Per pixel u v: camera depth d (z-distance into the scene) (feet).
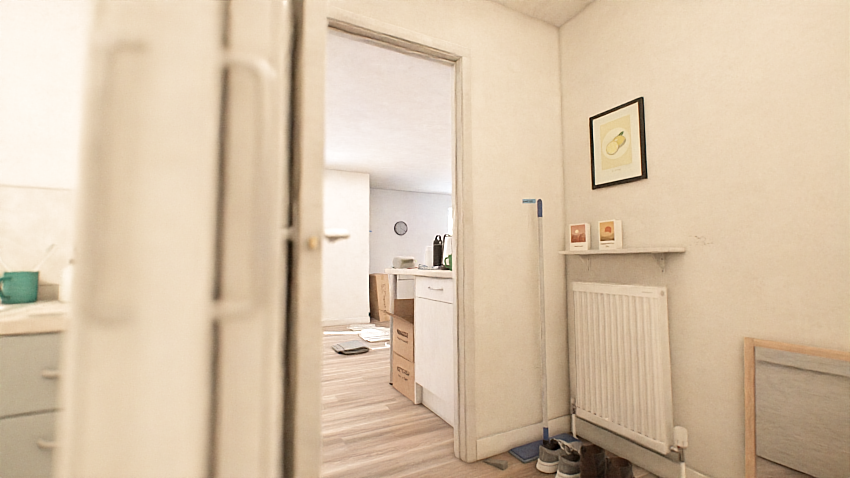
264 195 0.989
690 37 5.300
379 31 5.652
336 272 18.746
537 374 6.680
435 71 9.254
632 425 5.591
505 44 6.841
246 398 1.036
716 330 4.914
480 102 6.489
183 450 0.767
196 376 0.786
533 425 6.498
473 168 6.329
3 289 3.427
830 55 4.034
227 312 0.931
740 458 4.645
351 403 8.353
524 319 6.625
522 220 6.753
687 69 5.324
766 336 4.452
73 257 0.904
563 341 7.023
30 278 3.515
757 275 4.545
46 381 2.632
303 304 2.075
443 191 25.240
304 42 2.173
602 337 6.077
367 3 5.628
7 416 2.561
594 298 6.223
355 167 18.668
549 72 7.318
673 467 5.292
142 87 0.973
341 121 12.526
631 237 6.007
